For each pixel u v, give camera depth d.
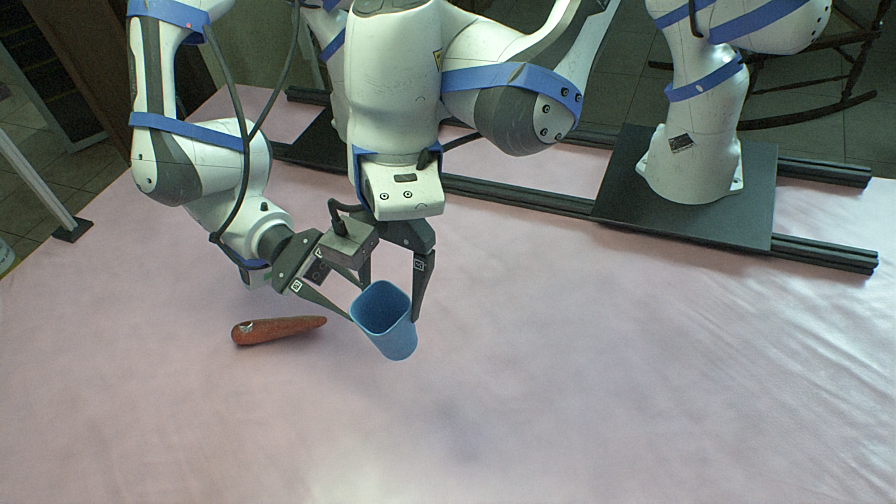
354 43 0.489
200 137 0.739
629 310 0.948
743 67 0.911
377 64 0.485
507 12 3.614
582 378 0.874
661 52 3.105
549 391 0.866
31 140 3.208
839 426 0.784
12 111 3.454
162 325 1.037
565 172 1.196
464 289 1.016
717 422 0.806
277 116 1.462
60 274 1.157
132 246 1.190
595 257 1.033
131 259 1.164
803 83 2.436
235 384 0.936
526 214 1.126
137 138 0.721
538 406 0.852
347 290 1.045
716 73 0.890
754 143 1.137
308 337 0.983
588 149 1.238
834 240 0.999
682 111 0.950
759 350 0.874
